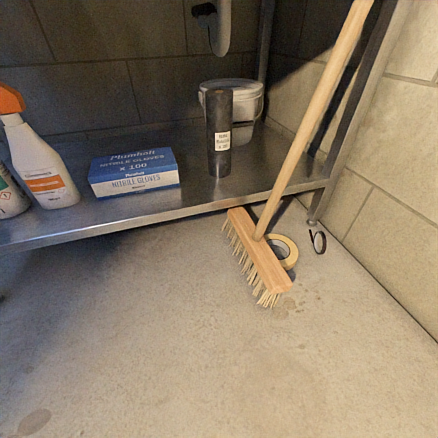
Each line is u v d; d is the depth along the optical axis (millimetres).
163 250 701
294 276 621
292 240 722
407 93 445
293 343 493
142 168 554
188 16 749
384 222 551
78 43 712
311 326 519
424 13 394
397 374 447
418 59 416
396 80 459
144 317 543
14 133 436
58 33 685
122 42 742
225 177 646
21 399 428
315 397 422
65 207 554
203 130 927
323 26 601
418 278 500
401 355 471
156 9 715
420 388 429
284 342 495
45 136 851
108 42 732
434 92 404
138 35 742
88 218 521
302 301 566
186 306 562
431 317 491
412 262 506
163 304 567
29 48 687
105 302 574
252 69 915
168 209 541
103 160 591
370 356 471
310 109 385
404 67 440
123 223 519
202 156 749
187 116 959
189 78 868
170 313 549
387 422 394
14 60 694
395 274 552
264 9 753
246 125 732
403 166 481
